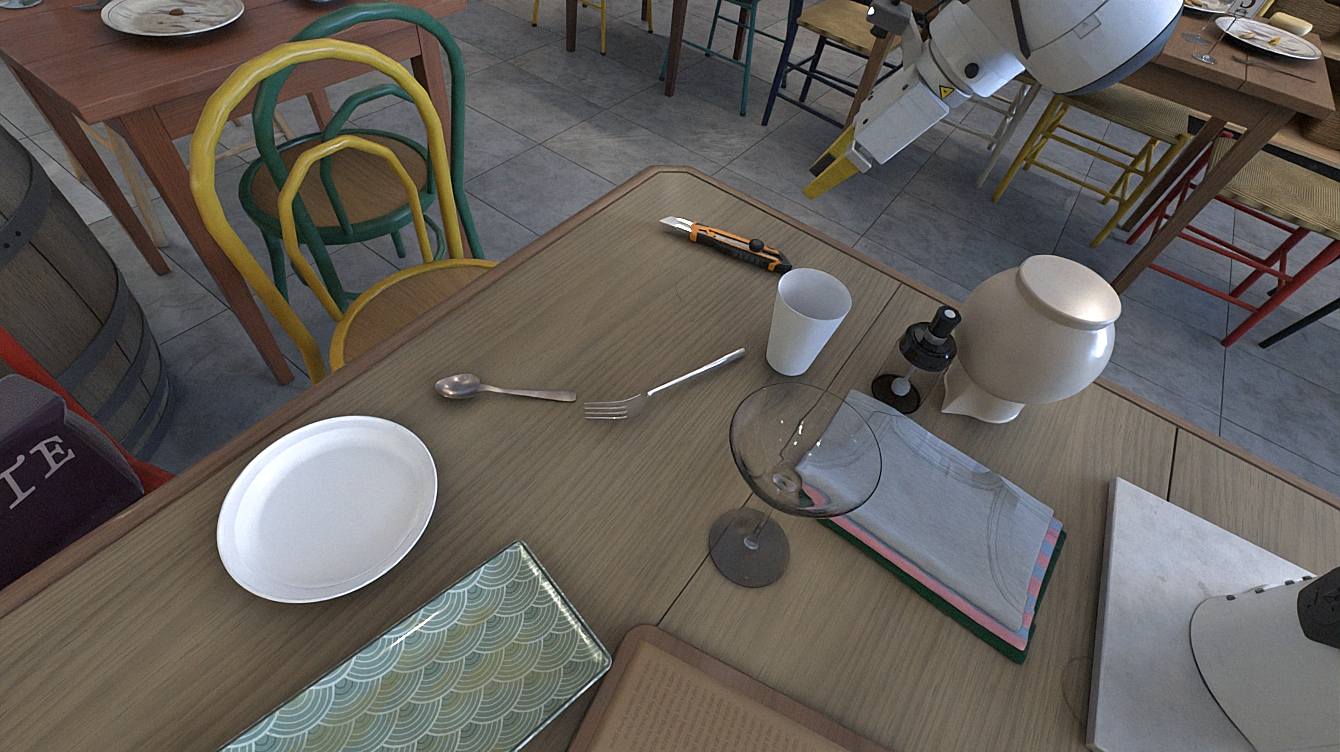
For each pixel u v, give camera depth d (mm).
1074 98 2045
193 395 1424
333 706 414
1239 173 1810
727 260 787
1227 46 1638
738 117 2605
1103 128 2987
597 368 646
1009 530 561
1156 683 484
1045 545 564
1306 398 1867
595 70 2744
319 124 1812
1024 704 475
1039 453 640
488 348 647
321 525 503
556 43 2886
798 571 526
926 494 576
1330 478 1665
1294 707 437
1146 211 2294
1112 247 2293
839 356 699
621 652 457
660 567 514
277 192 1233
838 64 3107
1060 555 564
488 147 2240
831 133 2611
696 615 492
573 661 451
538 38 2899
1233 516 617
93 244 1119
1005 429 656
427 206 1291
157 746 397
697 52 3001
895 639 497
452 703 426
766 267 782
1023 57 437
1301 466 1681
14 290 926
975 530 557
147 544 478
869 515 547
